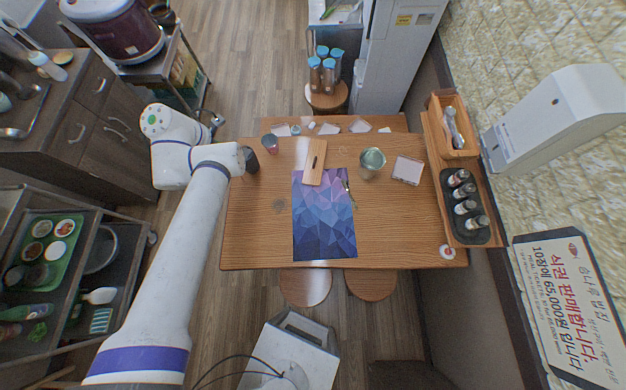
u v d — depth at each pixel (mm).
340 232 993
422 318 1443
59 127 1116
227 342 1474
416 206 1033
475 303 951
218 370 1420
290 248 974
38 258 1171
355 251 962
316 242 979
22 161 1116
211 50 2490
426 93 1344
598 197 521
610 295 503
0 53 1099
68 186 1418
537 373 658
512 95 745
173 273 361
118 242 1460
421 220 1008
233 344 1470
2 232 867
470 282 980
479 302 926
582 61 545
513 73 740
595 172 524
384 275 1198
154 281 347
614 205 492
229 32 2594
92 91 1279
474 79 929
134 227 1563
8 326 1015
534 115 552
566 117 481
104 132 1347
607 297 505
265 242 985
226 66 2395
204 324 1515
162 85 1816
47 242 1201
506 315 766
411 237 982
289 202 1051
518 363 723
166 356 288
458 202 824
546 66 632
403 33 1162
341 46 1570
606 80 469
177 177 597
